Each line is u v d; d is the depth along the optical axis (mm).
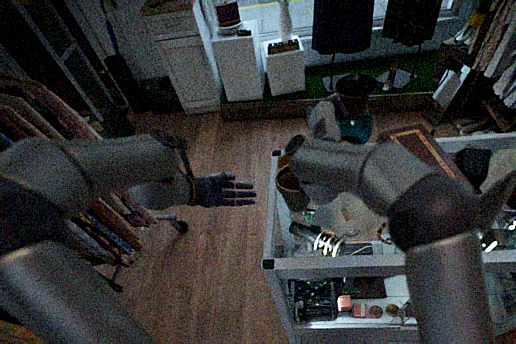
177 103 2849
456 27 2444
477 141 807
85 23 2305
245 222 1936
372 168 302
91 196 307
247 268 1740
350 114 643
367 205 330
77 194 274
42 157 252
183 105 2594
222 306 1623
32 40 2408
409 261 290
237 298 1640
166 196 474
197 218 2002
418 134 709
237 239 1866
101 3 2168
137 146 367
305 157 415
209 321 1583
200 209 2045
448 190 251
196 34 2120
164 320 1615
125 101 2889
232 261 1779
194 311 1625
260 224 1912
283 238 1831
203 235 1914
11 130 919
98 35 2393
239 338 1514
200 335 1546
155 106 2867
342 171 349
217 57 2168
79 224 1198
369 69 2537
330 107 533
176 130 2604
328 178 384
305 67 2678
